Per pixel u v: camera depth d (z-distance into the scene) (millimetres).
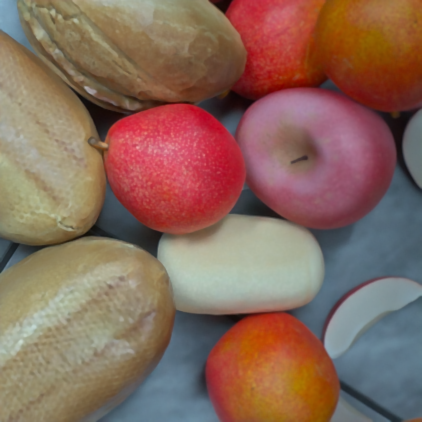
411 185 592
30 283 515
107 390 508
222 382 523
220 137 509
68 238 524
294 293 528
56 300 503
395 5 469
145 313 501
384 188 513
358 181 496
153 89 523
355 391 577
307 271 528
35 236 523
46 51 548
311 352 516
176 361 577
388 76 481
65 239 525
